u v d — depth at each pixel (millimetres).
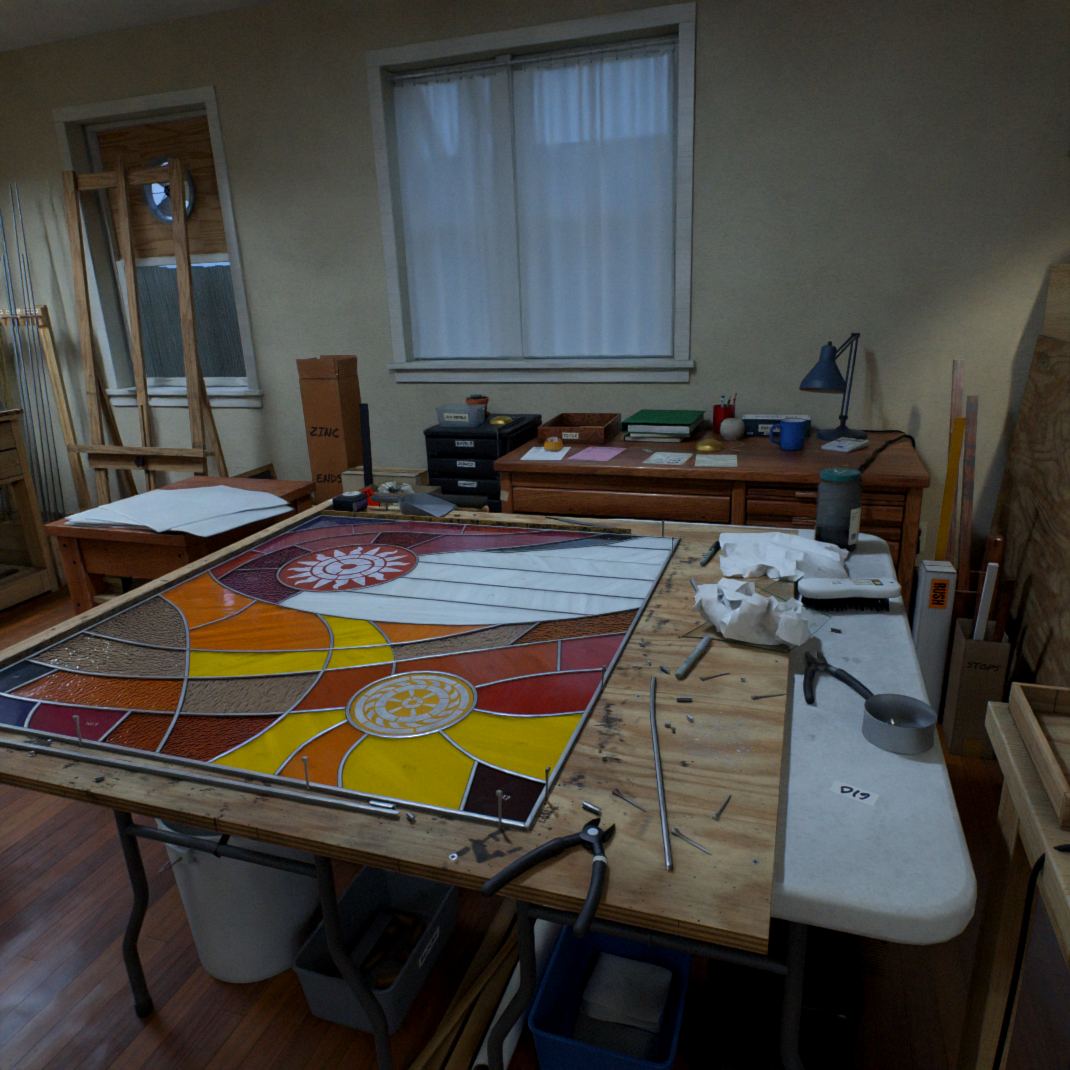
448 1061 1373
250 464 3840
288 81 3194
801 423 2564
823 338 2844
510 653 1233
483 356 3335
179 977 1588
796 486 2352
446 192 3170
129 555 2631
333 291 3414
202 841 1305
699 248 2886
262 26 3159
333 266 3378
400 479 2978
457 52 2936
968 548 2469
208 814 883
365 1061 1399
